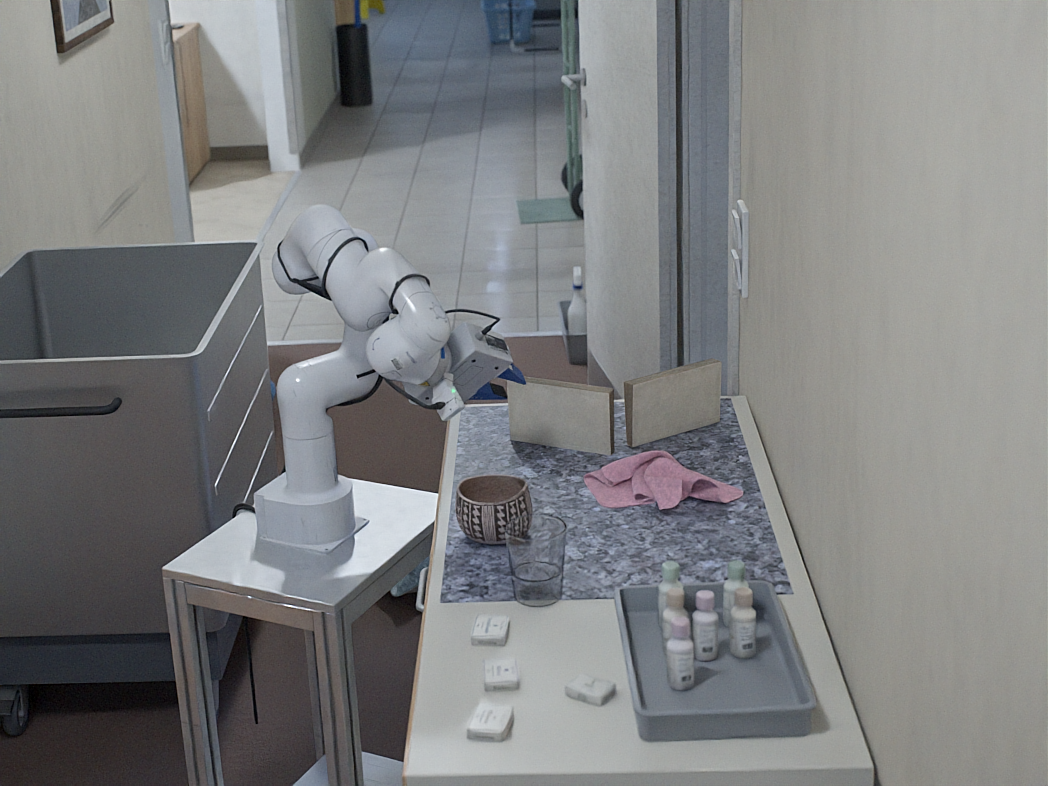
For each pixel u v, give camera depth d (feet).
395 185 26.162
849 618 6.220
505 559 7.286
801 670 6.028
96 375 10.172
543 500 7.857
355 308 7.426
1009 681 4.028
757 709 5.796
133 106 16.497
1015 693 3.978
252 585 7.921
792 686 6.141
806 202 6.905
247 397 11.846
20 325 12.385
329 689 7.896
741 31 8.923
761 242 8.395
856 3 5.672
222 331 10.979
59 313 12.816
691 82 12.219
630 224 13.685
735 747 5.809
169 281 12.686
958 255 4.385
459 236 23.036
